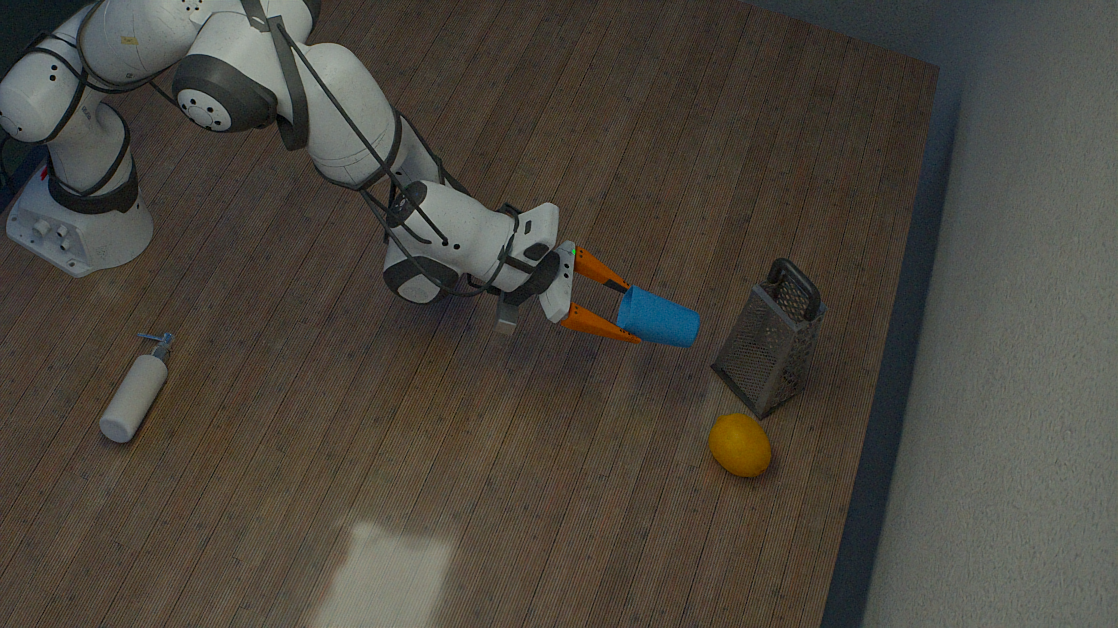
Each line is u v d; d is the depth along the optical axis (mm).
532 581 1736
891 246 2159
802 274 1778
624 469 1853
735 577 1773
